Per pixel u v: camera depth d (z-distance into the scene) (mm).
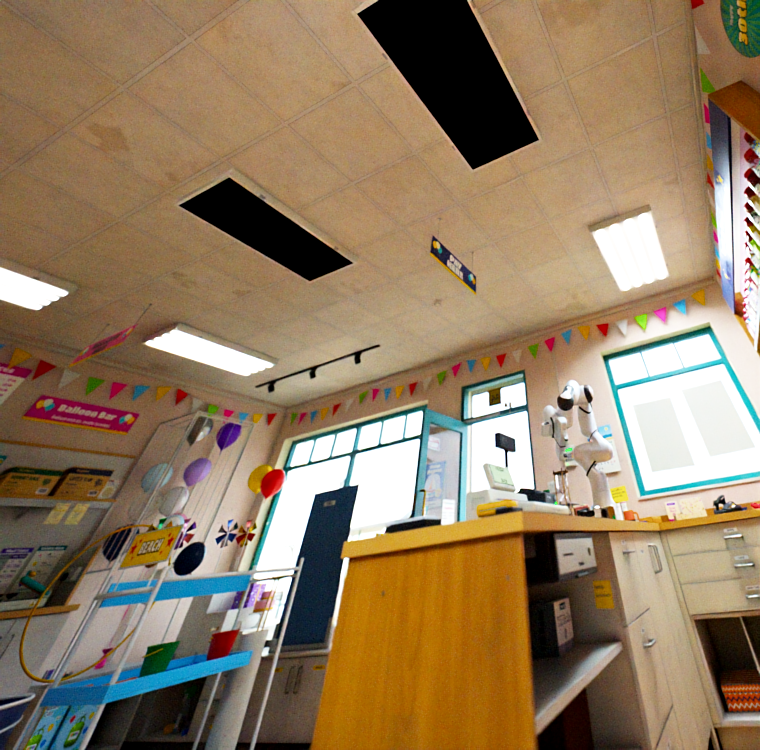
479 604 848
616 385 3846
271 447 5201
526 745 683
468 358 4752
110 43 1824
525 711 710
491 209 2941
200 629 3402
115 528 3400
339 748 793
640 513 2985
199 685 3308
